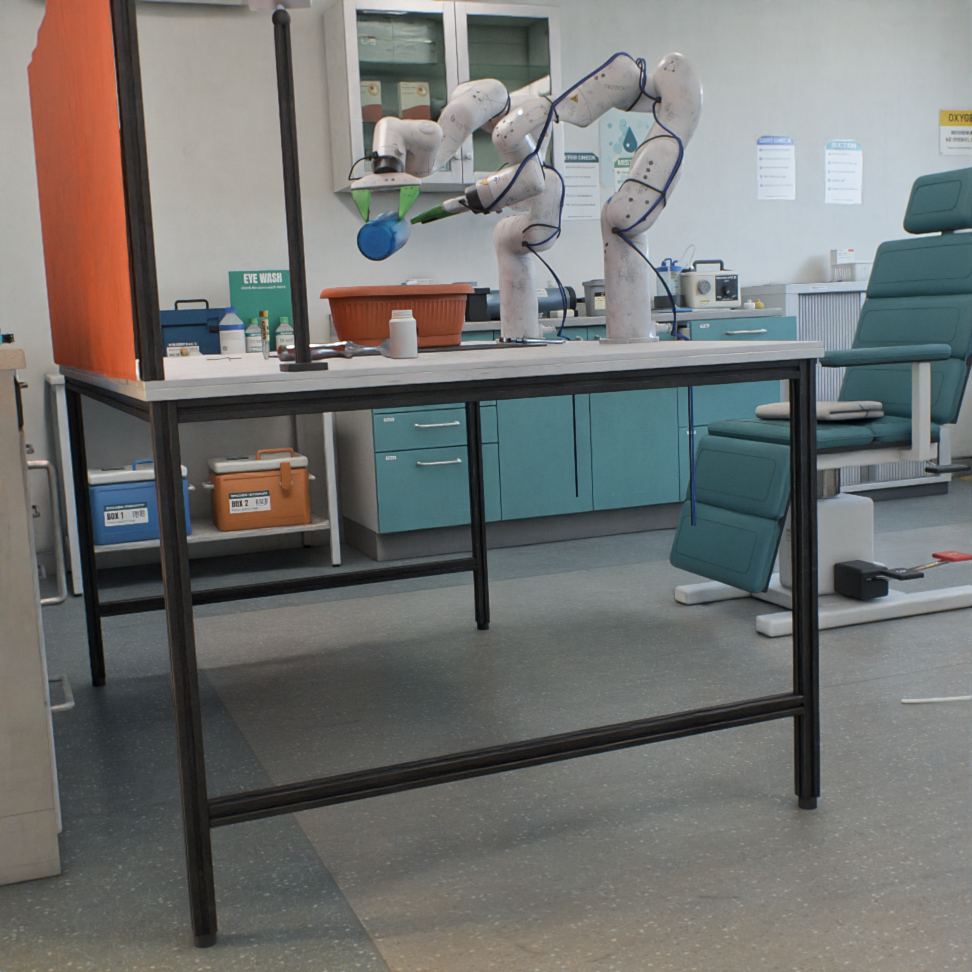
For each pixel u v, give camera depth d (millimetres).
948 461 5919
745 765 2547
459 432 4883
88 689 3308
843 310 5646
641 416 5162
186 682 1849
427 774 2013
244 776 2613
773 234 5962
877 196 6150
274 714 3022
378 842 2251
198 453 5105
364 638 3712
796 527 2255
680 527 3912
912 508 5570
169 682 3339
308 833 2305
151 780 2614
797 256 6023
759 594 3959
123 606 3335
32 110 3093
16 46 4700
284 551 5209
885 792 2375
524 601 4099
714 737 2721
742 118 5835
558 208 3097
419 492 4851
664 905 1964
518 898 2010
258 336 4944
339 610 4090
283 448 4771
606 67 2639
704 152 5783
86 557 3285
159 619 4078
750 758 2585
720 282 5455
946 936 1830
